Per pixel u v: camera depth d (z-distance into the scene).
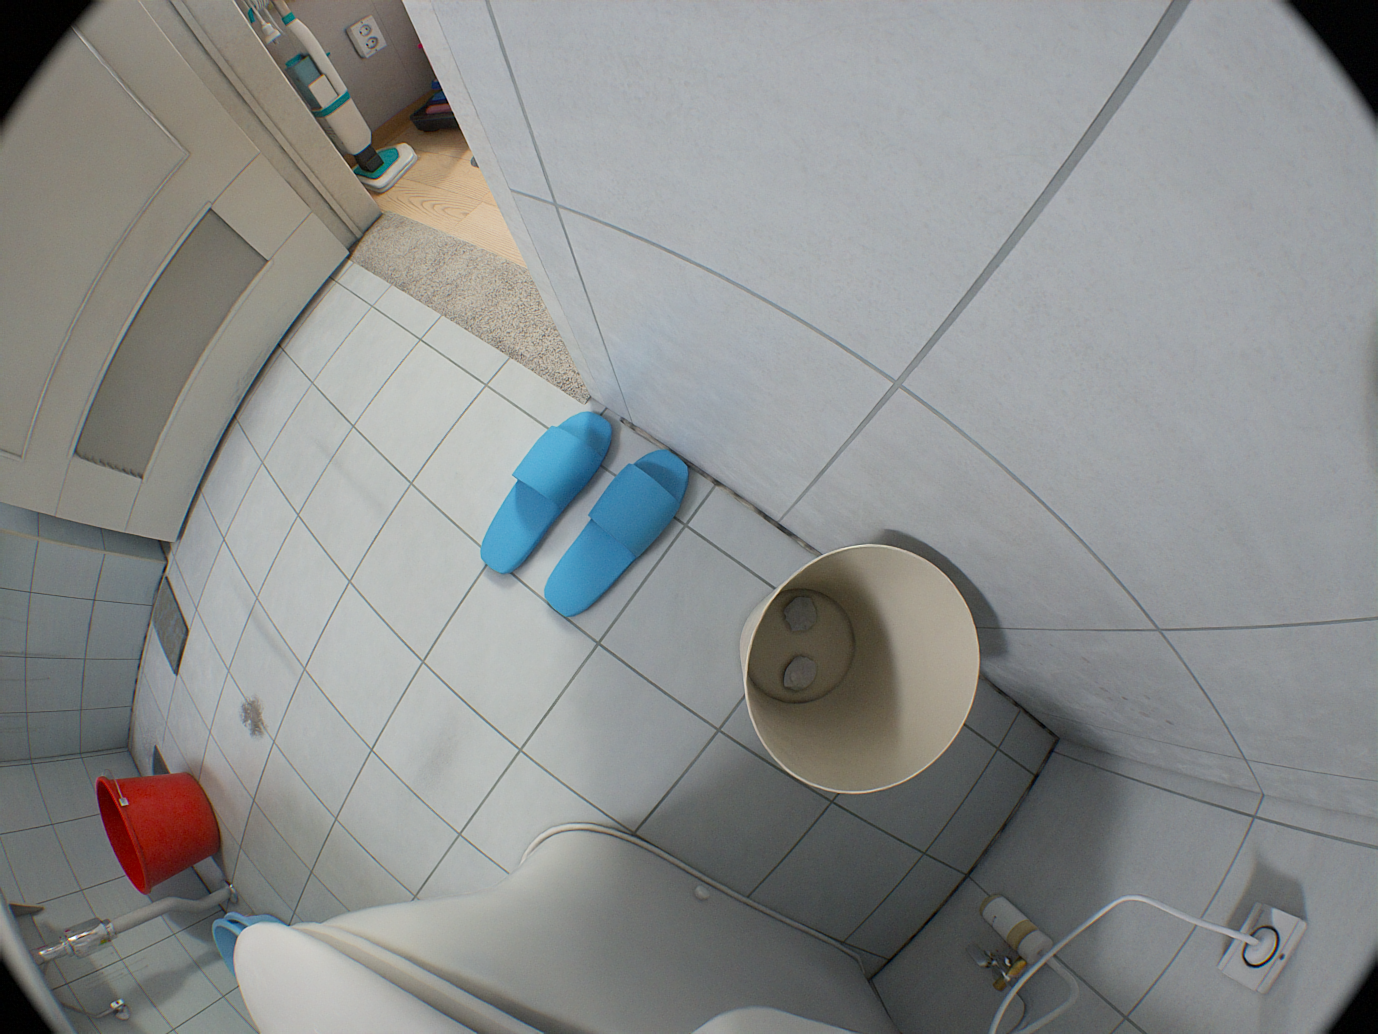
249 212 0.431
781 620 0.589
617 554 0.594
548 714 0.578
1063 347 0.124
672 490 0.608
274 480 0.647
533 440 0.639
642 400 0.516
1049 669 0.376
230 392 0.628
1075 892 0.321
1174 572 0.151
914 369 0.199
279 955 0.116
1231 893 0.121
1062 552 0.224
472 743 0.572
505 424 0.645
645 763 0.566
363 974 0.124
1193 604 0.150
